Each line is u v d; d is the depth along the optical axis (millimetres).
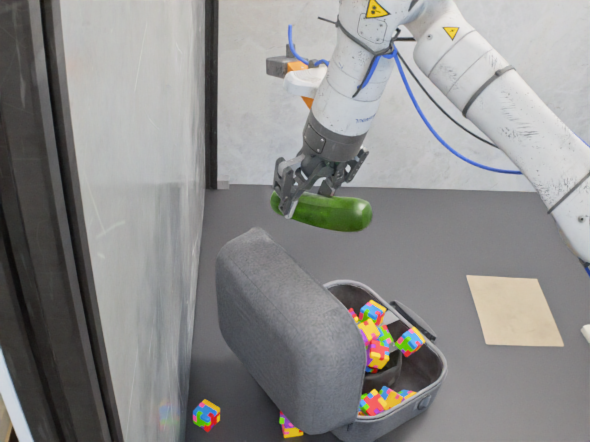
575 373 1142
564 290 1350
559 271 1406
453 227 1527
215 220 1485
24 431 227
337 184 853
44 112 158
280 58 816
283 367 838
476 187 1678
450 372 1136
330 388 803
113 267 406
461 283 1351
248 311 879
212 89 1447
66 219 183
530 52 1461
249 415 1031
